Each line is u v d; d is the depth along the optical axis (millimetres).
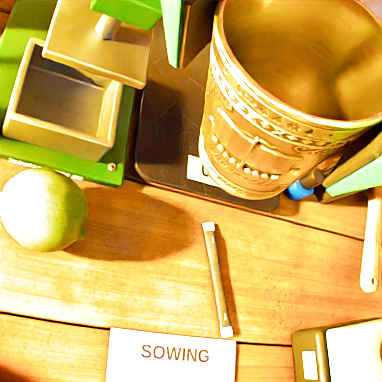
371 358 400
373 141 97
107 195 406
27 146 369
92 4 246
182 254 426
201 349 402
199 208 452
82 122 399
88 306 365
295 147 103
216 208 462
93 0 244
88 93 411
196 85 476
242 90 94
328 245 528
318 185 531
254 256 467
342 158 119
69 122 392
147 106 436
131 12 250
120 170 407
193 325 408
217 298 424
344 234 550
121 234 401
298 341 444
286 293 474
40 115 380
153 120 434
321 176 490
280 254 486
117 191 412
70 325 354
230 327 421
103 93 419
